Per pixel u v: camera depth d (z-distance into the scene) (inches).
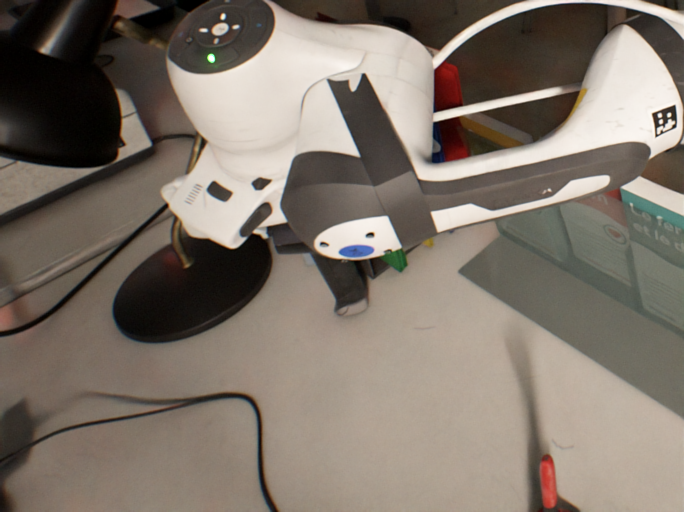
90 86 23.12
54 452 24.06
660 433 23.76
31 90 21.34
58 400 25.94
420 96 18.64
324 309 29.42
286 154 19.58
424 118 18.47
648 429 23.91
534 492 22.14
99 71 24.09
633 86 18.28
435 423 24.45
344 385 26.01
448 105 31.59
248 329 28.62
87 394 26.12
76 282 31.49
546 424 24.24
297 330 28.46
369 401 25.35
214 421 24.88
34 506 22.40
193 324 28.36
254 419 24.89
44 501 22.54
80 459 23.79
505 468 22.88
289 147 19.48
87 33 23.11
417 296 29.86
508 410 24.79
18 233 34.78
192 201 19.79
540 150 17.50
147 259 31.83
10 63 21.33
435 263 31.63
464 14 129.99
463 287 30.22
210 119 17.14
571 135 17.72
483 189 16.86
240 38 16.37
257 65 16.35
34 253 33.38
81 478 23.18
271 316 29.20
